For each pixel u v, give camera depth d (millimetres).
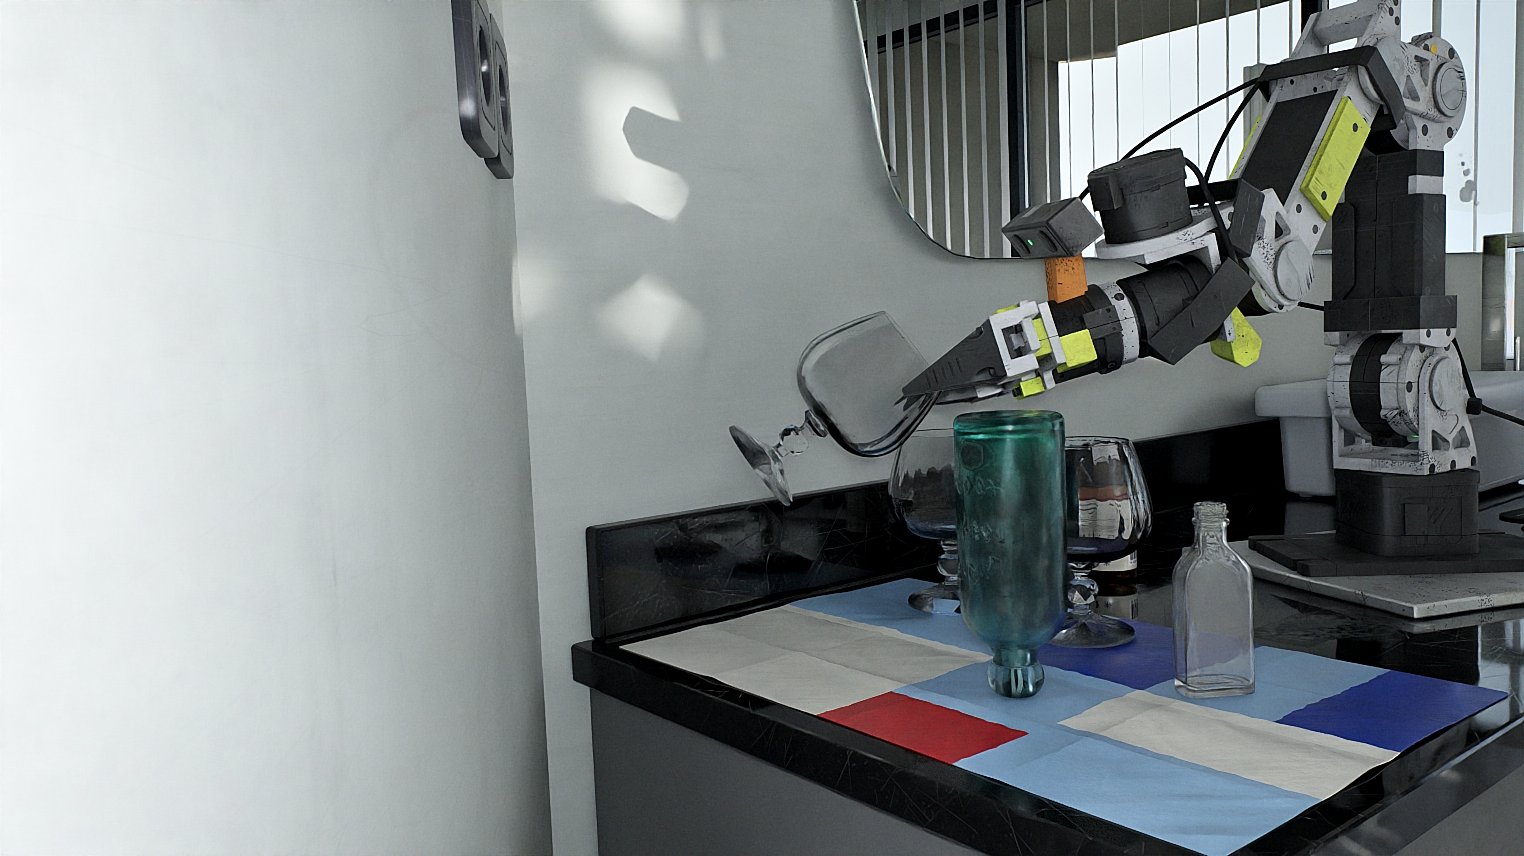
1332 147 829
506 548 653
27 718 146
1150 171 746
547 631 837
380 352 356
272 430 247
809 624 866
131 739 174
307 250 281
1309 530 1155
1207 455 1346
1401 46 864
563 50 829
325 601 281
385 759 335
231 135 232
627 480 875
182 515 197
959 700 673
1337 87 930
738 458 941
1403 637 772
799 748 642
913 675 728
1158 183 751
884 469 1047
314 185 291
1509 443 1344
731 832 727
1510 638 761
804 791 666
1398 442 938
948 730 627
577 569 850
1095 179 759
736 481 941
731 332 932
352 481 313
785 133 961
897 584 987
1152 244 754
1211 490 1354
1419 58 881
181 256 203
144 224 188
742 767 712
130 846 172
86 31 172
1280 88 895
